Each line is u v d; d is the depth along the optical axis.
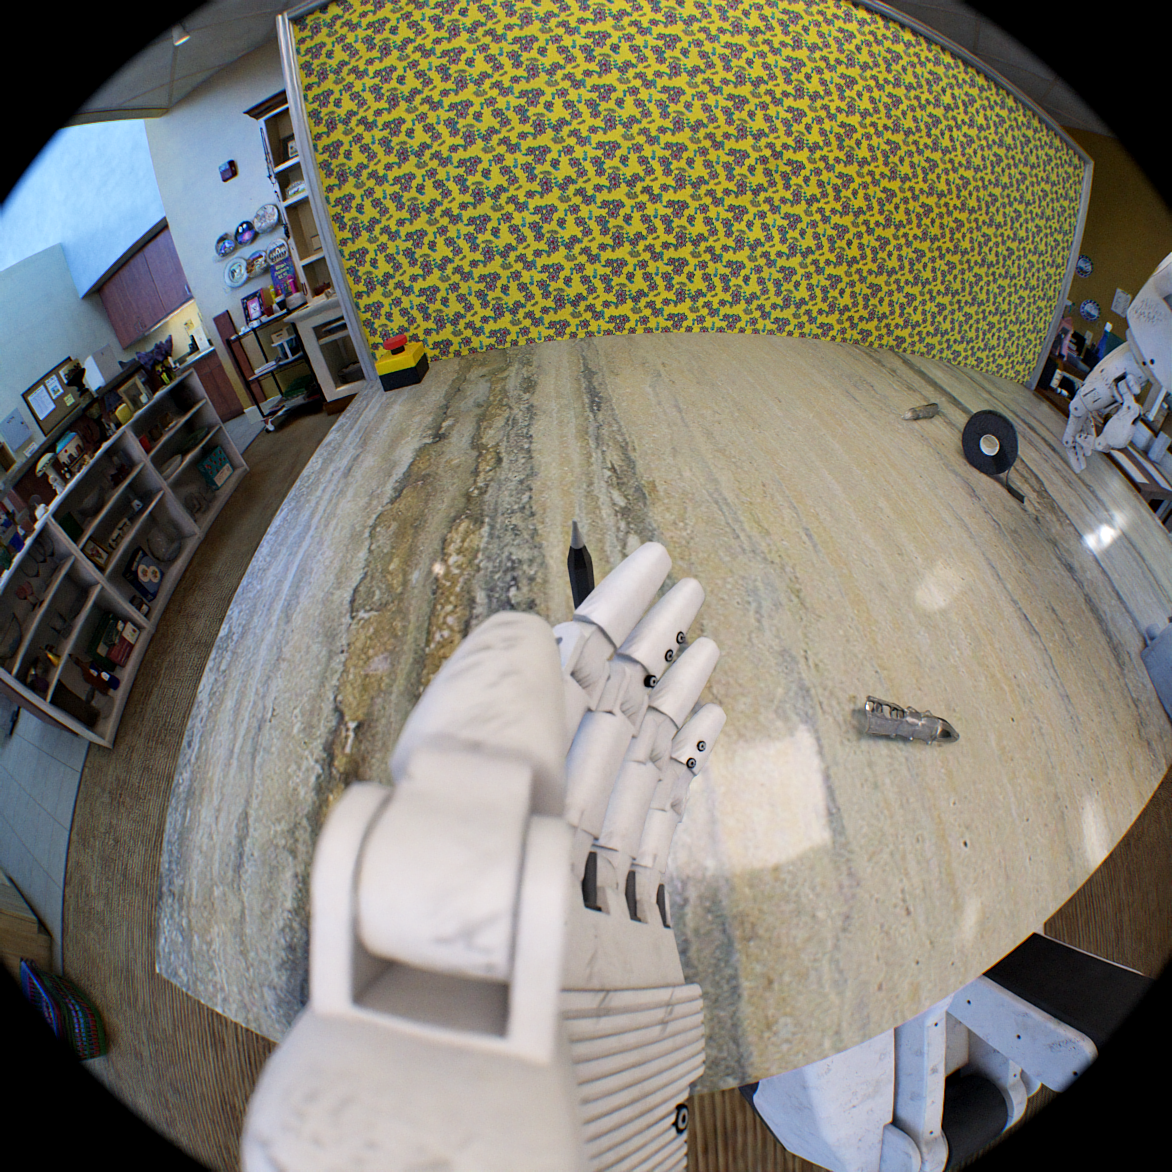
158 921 0.126
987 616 0.249
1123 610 0.212
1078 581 0.251
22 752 0.730
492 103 0.312
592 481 0.381
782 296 0.589
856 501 0.344
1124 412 0.114
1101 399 0.139
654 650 0.110
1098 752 0.144
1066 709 0.179
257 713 0.250
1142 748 0.120
